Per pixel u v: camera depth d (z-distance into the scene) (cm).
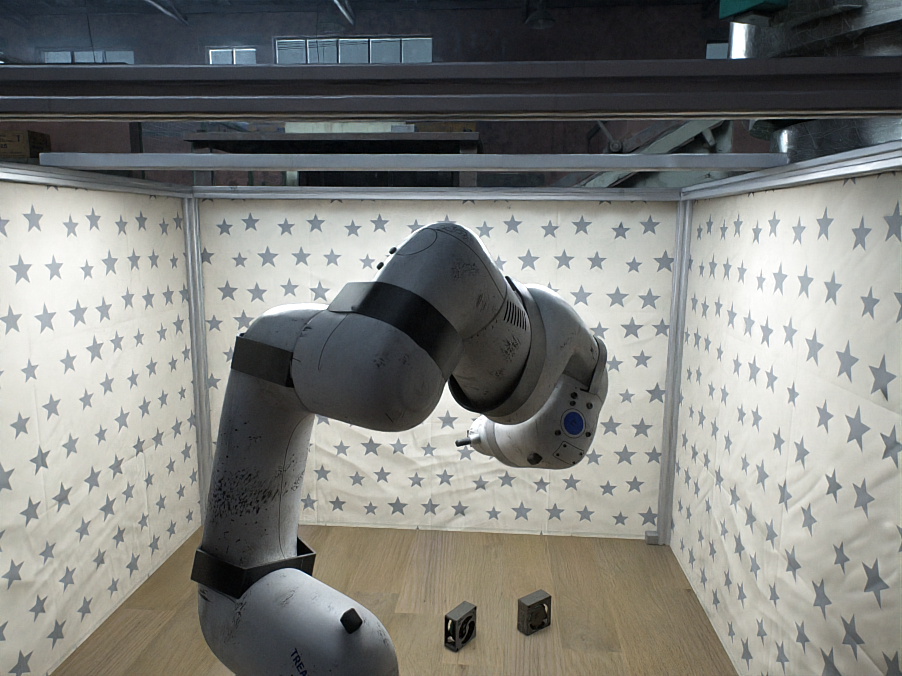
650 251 106.6
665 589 99.0
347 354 40.0
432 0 1069.7
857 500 54.7
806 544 63.4
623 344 109.5
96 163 75.2
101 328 88.0
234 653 44.0
